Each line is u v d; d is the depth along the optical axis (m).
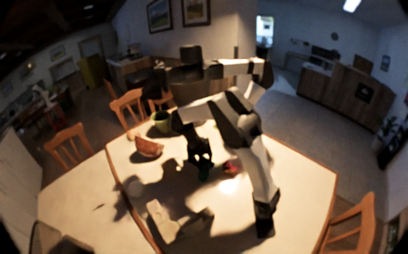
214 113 0.297
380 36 1.113
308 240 0.284
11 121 1.456
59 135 0.649
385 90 1.019
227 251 0.320
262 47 4.850
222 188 0.526
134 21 2.506
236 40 1.175
